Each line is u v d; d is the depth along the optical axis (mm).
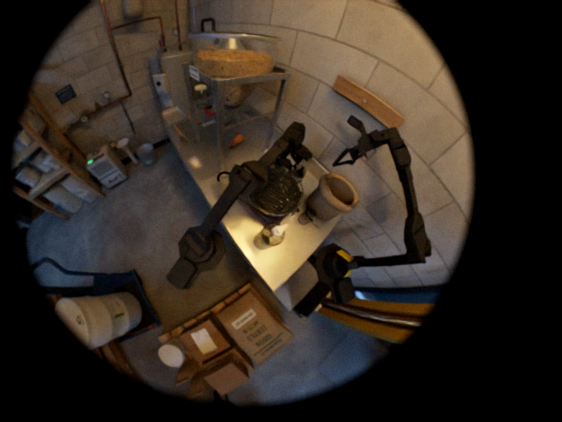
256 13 528
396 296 584
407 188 233
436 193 273
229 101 597
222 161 679
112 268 1022
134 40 858
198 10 823
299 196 601
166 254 1235
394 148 263
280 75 469
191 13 915
